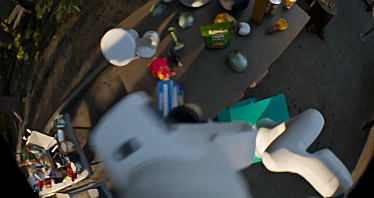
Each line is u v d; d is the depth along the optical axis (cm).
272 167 29.6
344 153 86.1
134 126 8.4
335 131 105.0
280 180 101.2
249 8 75.5
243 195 5.3
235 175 6.9
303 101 131.7
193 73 66.3
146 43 58.0
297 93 136.7
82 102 171.2
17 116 164.5
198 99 61.5
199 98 61.6
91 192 94.8
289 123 38.9
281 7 73.2
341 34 149.7
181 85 64.9
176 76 66.9
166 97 46.8
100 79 181.2
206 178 5.7
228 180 5.9
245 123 19.2
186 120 23.0
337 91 123.6
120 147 7.9
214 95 61.1
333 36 151.7
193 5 77.8
